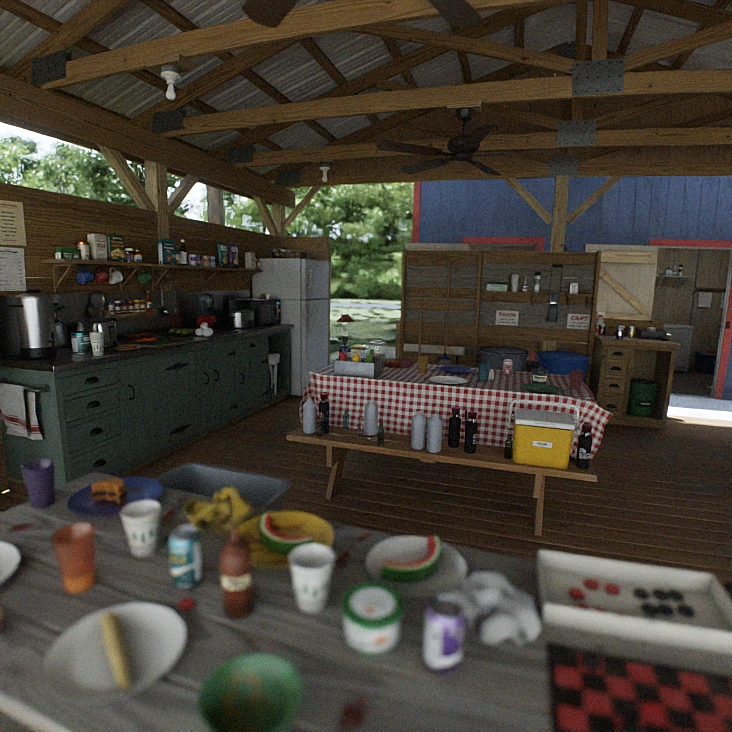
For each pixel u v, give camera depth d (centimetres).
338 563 104.2
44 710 63.1
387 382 300.7
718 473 340.8
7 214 271.3
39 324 265.7
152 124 388.6
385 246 4345.6
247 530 115.0
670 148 460.6
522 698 68.9
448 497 300.3
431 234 674.9
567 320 511.5
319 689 70.4
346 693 69.8
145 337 368.5
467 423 258.5
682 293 808.3
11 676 68.4
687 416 503.3
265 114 353.9
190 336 397.6
